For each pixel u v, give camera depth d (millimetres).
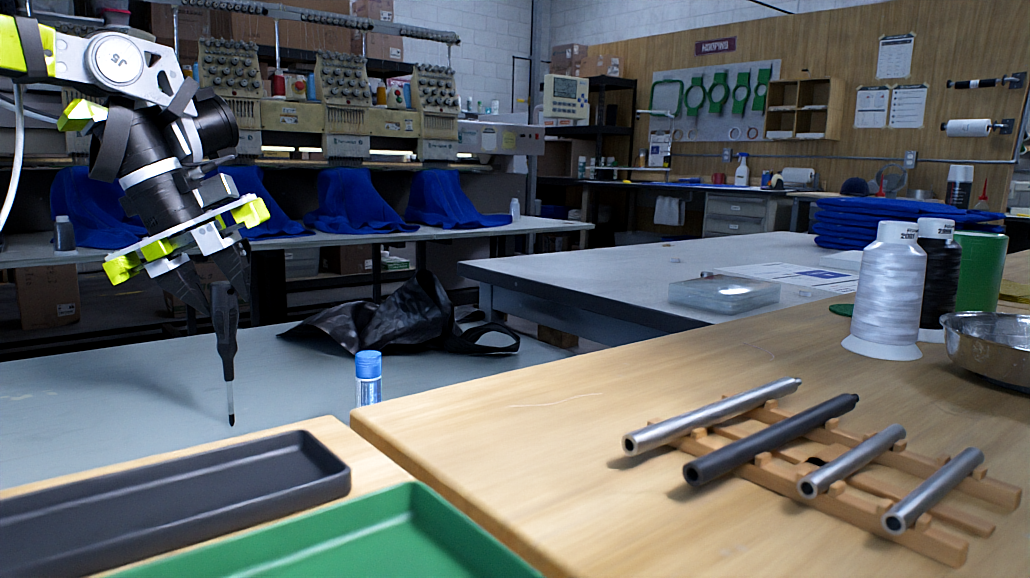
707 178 5444
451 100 3261
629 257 1433
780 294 1057
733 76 5163
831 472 314
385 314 983
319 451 344
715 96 5310
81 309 4386
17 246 2132
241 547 249
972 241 734
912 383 506
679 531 295
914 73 4147
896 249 561
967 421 430
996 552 282
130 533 257
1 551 261
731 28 5154
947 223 621
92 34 541
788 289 1103
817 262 1428
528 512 308
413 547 273
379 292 2983
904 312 564
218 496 310
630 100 6038
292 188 3162
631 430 405
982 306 744
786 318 716
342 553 268
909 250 558
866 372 532
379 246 2942
